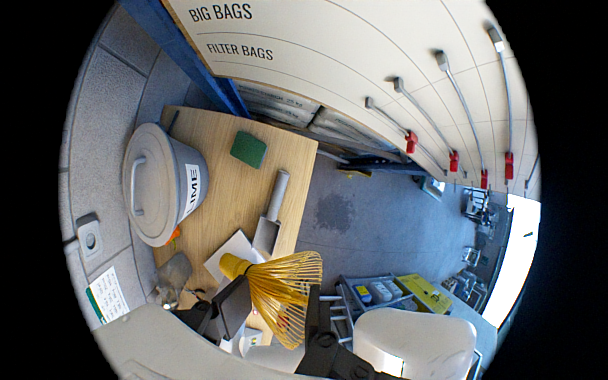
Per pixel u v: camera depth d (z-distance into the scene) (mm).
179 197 206
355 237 1486
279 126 1216
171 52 149
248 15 97
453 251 2375
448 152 192
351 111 269
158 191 174
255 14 96
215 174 379
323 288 1493
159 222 180
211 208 386
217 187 384
